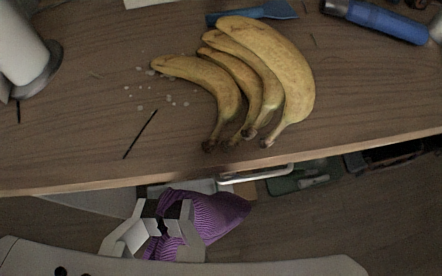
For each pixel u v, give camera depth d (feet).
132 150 0.984
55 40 1.228
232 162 0.973
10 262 0.263
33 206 3.439
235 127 1.035
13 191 0.901
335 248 3.338
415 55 1.288
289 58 0.768
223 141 0.949
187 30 1.276
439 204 3.570
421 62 1.266
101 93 1.099
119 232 0.371
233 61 1.041
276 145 1.006
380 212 3.553
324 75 1.167
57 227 3.333
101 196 2.420
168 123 1.037
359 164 3.394
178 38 1.249
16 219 3.309
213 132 0.979
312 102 0.826
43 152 0.967
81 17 1.357
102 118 1.043
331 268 0.281
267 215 3.553
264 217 3.540
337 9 1.278
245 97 1.098
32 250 0.292
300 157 1.065
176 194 0.444
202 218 0.500
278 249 3.346
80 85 1.120
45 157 0.957
